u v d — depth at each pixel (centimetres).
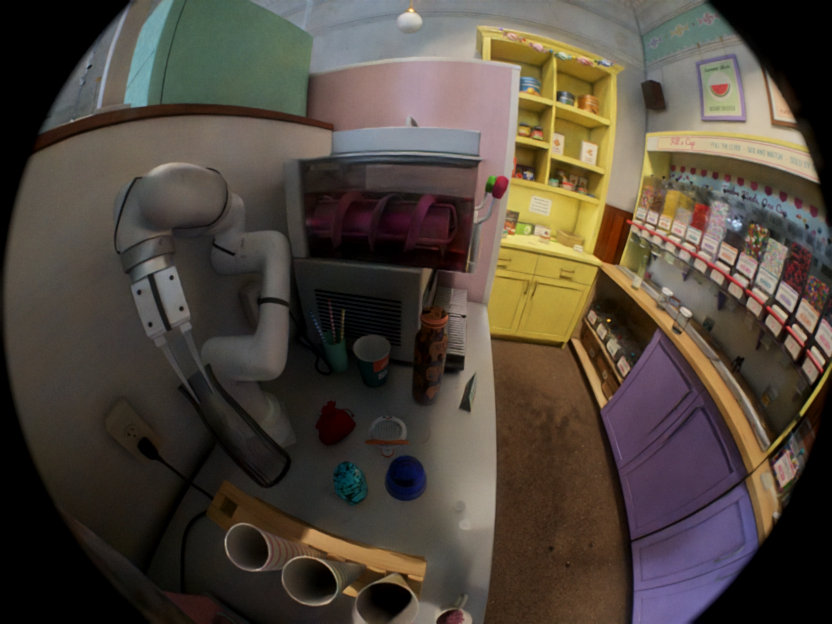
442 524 31.9
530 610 34.4
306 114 72.1
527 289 169.8
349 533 28.8
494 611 38.2
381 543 27.9
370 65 59.2
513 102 60.1
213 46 19.0
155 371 25.8
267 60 39.0
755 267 27.3
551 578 47.5
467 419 53.7
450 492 37.8
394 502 35.6
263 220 54.3
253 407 36.6
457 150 39.4
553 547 62.6
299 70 54.5
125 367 18.6
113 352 16.2
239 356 30.0
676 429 55.4
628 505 62.5
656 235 98.8
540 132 129.8
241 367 30.0
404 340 63.1
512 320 190.7
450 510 34.4
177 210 14.6
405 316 59.1
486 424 52.3
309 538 19.6
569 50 80.2
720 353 55.9
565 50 81.6
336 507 33.1
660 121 92.2
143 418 20.7
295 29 39.3
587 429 123.0
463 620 13.3
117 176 12.0
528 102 124.9
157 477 19.3
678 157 83.6
